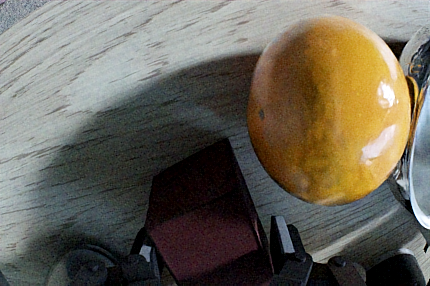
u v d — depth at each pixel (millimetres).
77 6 167
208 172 175
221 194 154
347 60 115
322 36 123
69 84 182
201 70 184
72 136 193
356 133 113
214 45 179
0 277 644
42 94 183
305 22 134
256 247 164
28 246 222
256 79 140
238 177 166
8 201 208
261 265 169
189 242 160
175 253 162
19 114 187
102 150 198
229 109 192
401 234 236
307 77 119
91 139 195
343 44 118
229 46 180
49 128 191
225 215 156
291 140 124
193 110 192
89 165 201
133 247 168
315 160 121
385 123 113
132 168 202
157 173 204
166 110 191
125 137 195
